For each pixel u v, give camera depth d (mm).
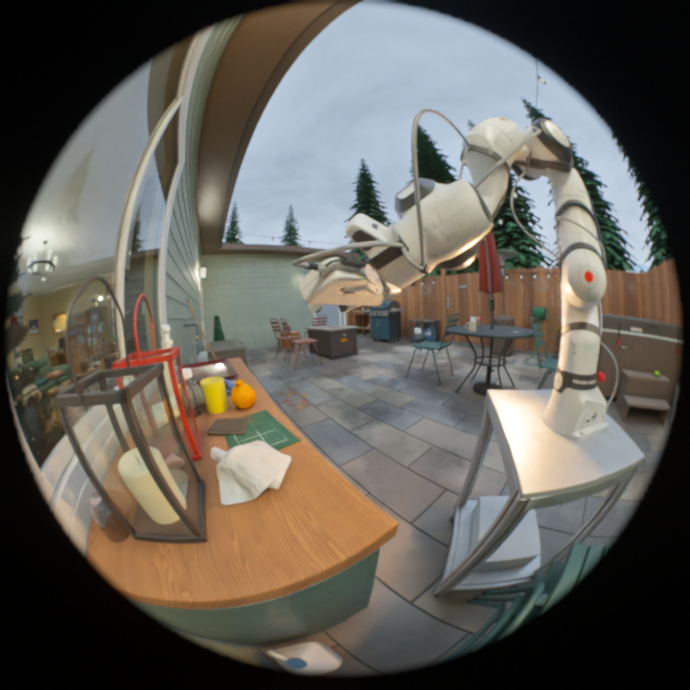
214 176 1675
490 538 195
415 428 1524
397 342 5664
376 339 6430
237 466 224
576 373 239
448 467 1013
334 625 180
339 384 2694
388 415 1791
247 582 85
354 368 3404
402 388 2408
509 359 3027
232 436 368
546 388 1655
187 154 809
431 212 206
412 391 2282
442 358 3610
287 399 2235
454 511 615
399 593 313
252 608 65
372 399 2168
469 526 471
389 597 302
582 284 183
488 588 167
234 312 5180
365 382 2712
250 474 222
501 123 160
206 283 4633
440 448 1221
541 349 3005
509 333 1524
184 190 1093
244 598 64
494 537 187
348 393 2377
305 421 1761
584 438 191
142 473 115
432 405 1879
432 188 223
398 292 367
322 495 234
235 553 120
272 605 80
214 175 1656
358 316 7676
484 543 205
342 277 258
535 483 175
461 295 4544
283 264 5865
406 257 227
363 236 248
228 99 650
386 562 479
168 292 1025
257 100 783
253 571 102
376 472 1081
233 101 694
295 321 6275
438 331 5075
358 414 1857
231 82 477
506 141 175
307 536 163
